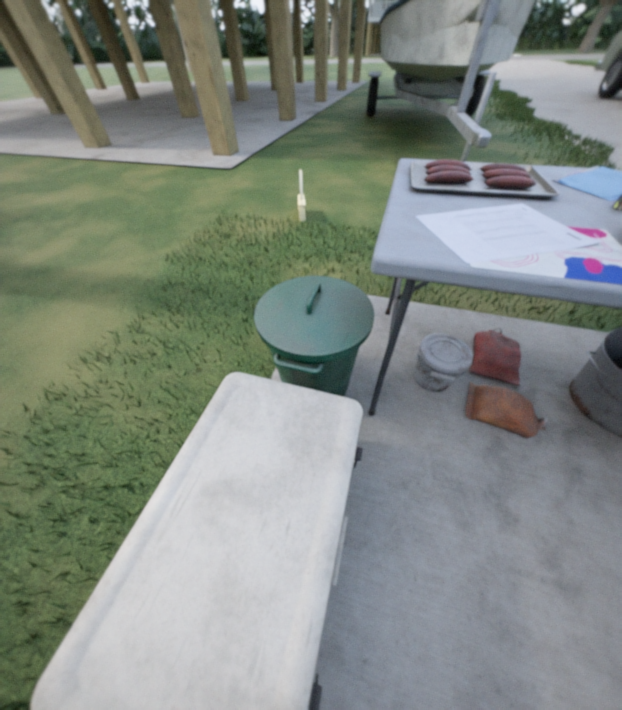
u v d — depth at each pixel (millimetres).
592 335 1390
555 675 652
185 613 455
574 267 509
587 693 633
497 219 649
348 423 672
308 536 522
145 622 448
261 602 462
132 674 411
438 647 686
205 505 561
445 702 629
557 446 1017
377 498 913
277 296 931
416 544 828
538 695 633
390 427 1081
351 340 809
